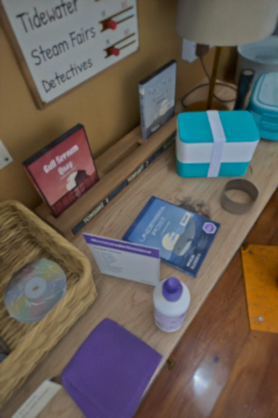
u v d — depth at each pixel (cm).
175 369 110.7
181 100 85.5
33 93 43.4
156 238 52.7
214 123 57.4
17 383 37.7
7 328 44.6
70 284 49.4
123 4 48.7
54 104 49.1
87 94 54.3
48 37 40.5
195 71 86.1
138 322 44.3
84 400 36.4
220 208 57.7
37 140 50.1
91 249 41.7
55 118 50.9
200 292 46.7
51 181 47.0
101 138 65.0
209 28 50.6
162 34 63.8
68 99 51.1
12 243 51.9
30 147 49.6
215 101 80.5
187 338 117.7
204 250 50.3
